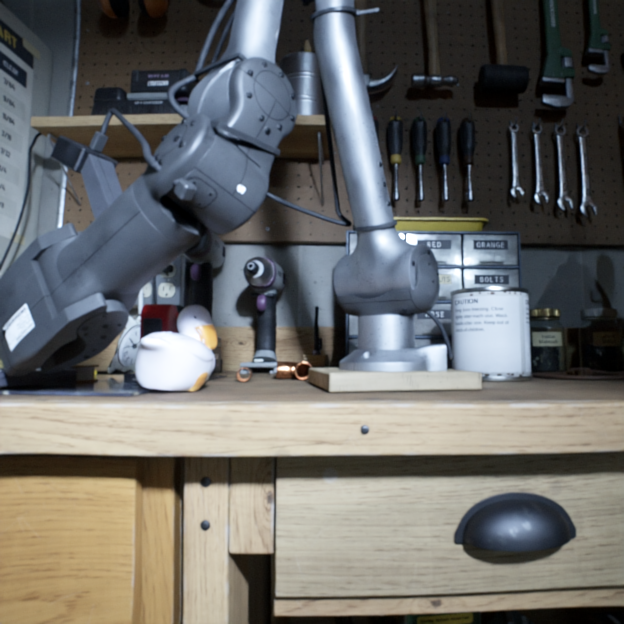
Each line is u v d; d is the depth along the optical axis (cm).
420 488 40.4
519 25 109.1
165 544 41.2
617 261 106.6
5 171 91.7
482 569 39.9
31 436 35.8
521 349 65.7
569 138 106.5
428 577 39.7
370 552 39.7
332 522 39.9
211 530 40.4
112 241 36.9
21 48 96.9
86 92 103.7
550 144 106.2
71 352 43.0
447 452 36.9
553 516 39.1
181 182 34.0
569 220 104.5
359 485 40.2
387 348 52.4
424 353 52.4
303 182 103.3
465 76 107.2
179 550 42.8
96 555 39.1
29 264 39.1
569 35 109.3
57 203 103.4
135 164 102.4
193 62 105.2
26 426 35.9
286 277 103.6
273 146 39.3
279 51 106.2
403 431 36.9
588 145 106.5
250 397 42.2
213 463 41.0
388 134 102.1
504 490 40.6
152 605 40.7
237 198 36.6
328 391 48.2
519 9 109.5
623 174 106.2
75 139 92.3
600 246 106.9
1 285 40.2
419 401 39.1
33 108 99.7
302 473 40.2
